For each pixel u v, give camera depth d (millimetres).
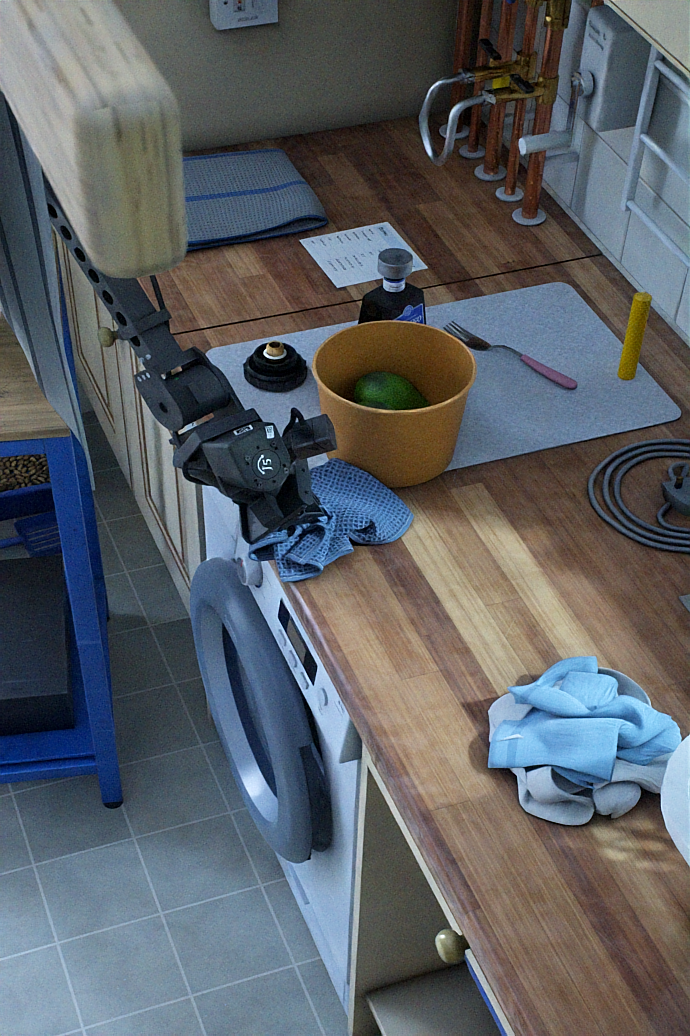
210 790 2665
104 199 219
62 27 222
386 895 2063
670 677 1700
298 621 1903
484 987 1605
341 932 2220
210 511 2292
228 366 2070
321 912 2315
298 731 2011
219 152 2454
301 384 2045
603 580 1802
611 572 1812
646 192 2130
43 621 2607
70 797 2652
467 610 1766
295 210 2295
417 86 2507
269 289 2199
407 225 2318
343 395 1964
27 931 2472
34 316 601
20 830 2604
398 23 2416
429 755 1619
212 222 2286
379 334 1925
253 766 2344
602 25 1969
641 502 1897
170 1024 2365
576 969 1450
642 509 1888
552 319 2153
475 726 1647
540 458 1952
